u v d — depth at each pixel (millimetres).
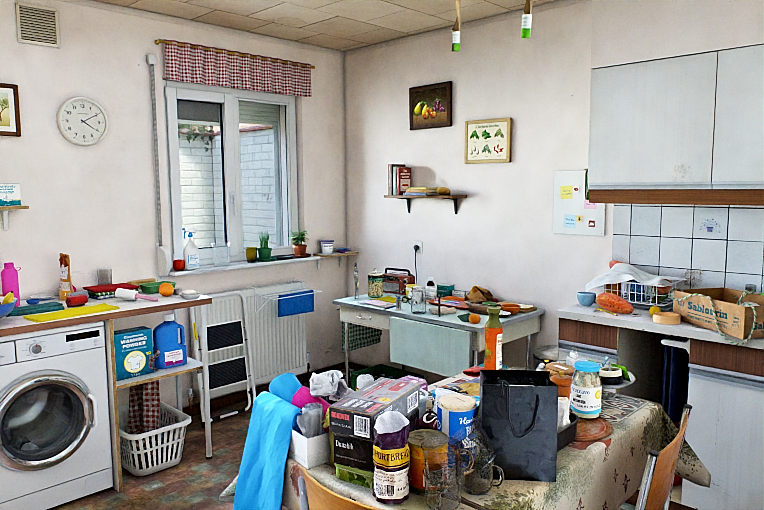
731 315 2400
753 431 2412
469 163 3938
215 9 3568
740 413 2439
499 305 3697
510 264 3810
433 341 3397
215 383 3860
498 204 3834
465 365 3254
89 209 3439
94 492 2960
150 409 3250
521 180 3705
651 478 1496
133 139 3587
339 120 4712
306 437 1539
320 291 4252
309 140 4517
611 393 2060
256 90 4102
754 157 2556
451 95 4007
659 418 1949
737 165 2602
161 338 3243
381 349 4684
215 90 4019
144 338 3154
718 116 2637
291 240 4560
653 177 2849
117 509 2837
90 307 2985
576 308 2980
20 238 3201
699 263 3041
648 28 2808
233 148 4119
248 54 4028
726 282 2962
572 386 1847
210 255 4054
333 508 1342
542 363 2119
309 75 4396
